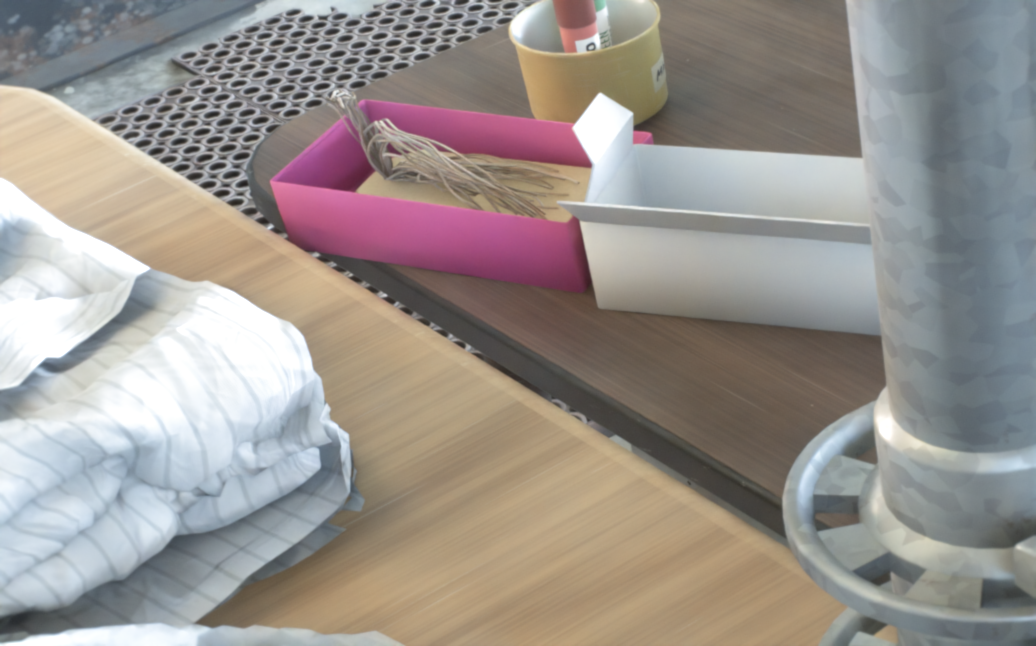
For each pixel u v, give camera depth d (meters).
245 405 0.865
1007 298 0.563
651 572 0.867
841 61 1.243
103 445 0.842
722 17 1.310
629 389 1.017
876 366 1.002
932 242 0.555
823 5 1.303
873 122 0.544
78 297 0.989
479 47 1.326
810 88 1.223
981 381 0.582
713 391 1.005
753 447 0.967
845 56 1.247
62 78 2.944
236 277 1.097
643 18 1.225
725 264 1.025
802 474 0.661
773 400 0.993
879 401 0.629
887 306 0.586
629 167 1.087
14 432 0.843
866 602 0.614
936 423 0.598
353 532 0.916
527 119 1.151
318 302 1.066
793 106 1.209
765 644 0.824
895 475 0.620
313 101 2.783
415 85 1.298
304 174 1.161
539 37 1.239
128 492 0.866
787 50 1.263
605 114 1.047
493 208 1.118
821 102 1.208
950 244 0.553
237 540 0.897
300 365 0.885
